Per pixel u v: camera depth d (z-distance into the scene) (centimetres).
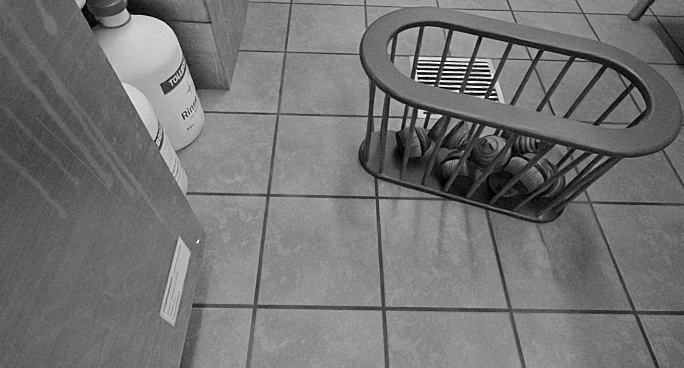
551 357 58.0
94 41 25.4
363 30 100.0
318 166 75.9
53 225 22.0
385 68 53.0
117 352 29.2
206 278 62.9
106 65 26.8
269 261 64.8
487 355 57.8
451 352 57.9
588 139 47.1
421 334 59.2
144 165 32.8
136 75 60.3
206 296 61.3
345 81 89.3
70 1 23.0
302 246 66.5
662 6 110.6
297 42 96.4
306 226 68.6
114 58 59.3
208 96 85.3
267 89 87.1
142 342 33.2
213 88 85.9
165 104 67.0
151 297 34.7
